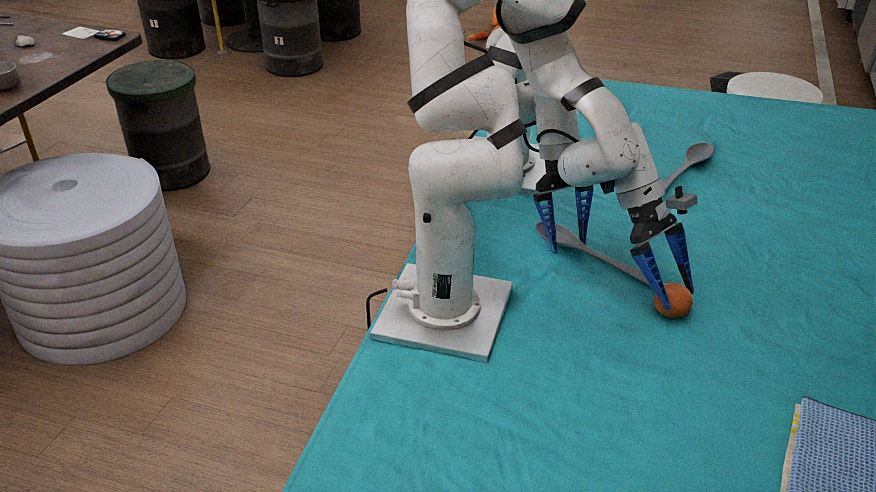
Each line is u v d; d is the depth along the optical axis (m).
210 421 2.250
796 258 1.498
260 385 2.365
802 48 4.544
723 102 2.050
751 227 1.582
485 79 1.159
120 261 2.301
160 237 2.431
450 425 1.158
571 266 1.474
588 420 1.167
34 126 3.719
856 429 1.139
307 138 3.639
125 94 2.998
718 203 1.654
